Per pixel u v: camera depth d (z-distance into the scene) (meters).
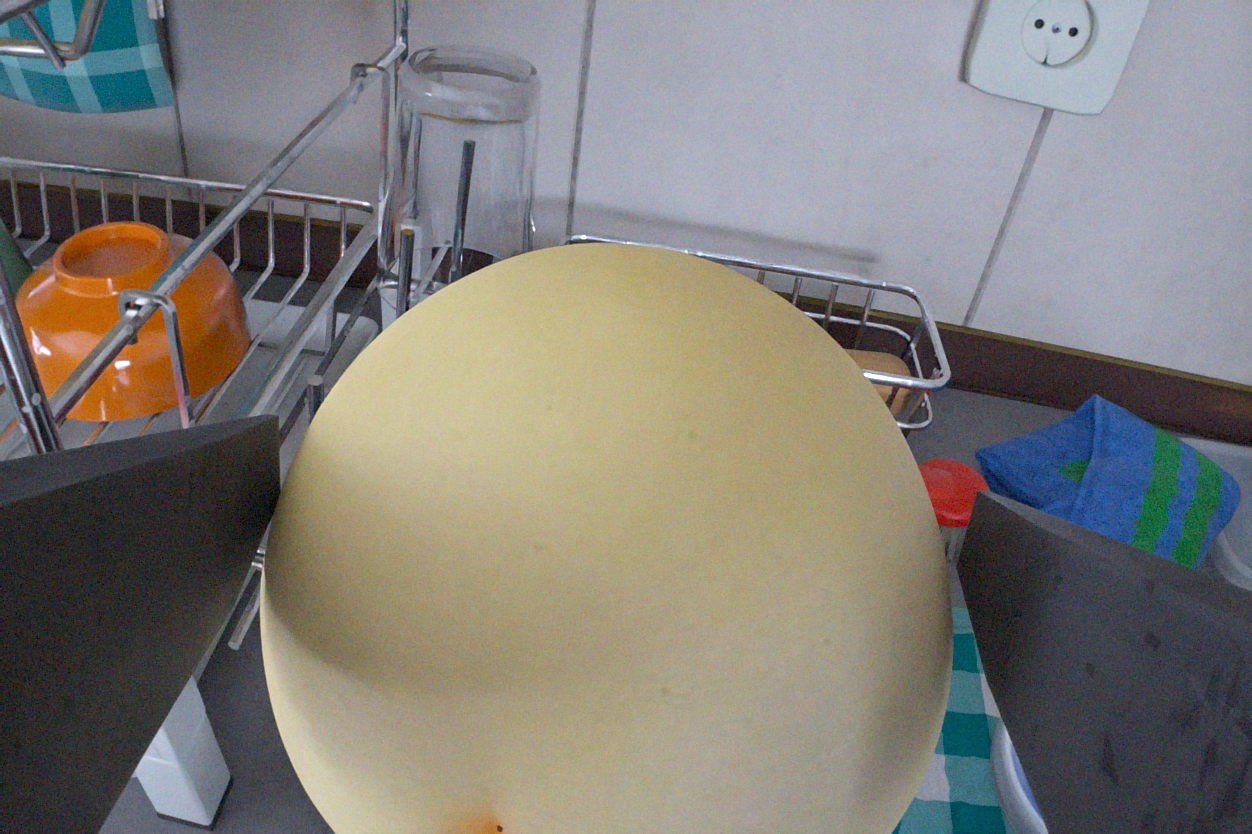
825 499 0.081
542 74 0.495
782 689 0.077
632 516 0.075
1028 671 0.085
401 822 0.085
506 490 0.077
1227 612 0.063
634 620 0.075
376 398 0.086
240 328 0.425
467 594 0.076
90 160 0.564
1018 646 0.088
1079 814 0.075
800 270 0.500
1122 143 0.469
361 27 0.489
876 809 0.088
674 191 0.530
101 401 0.379
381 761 0.081
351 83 0.358
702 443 0.078
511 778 0.078
